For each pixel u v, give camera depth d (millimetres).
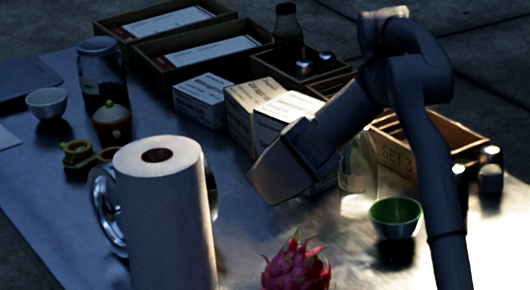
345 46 4797
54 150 2114
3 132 2198
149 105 2260
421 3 5183
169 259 1558
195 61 2385
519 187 1848
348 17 5104
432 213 1303
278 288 1533
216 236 1790
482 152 1810
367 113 1588
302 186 1608
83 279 1711
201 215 1563
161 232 1538
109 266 1738
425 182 1316
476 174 1889
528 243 1697
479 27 4873
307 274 1535
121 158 1554
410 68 1338
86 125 2201
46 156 2095
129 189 1520
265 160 1606
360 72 1623
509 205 1800
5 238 3602
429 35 1378
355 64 4616
